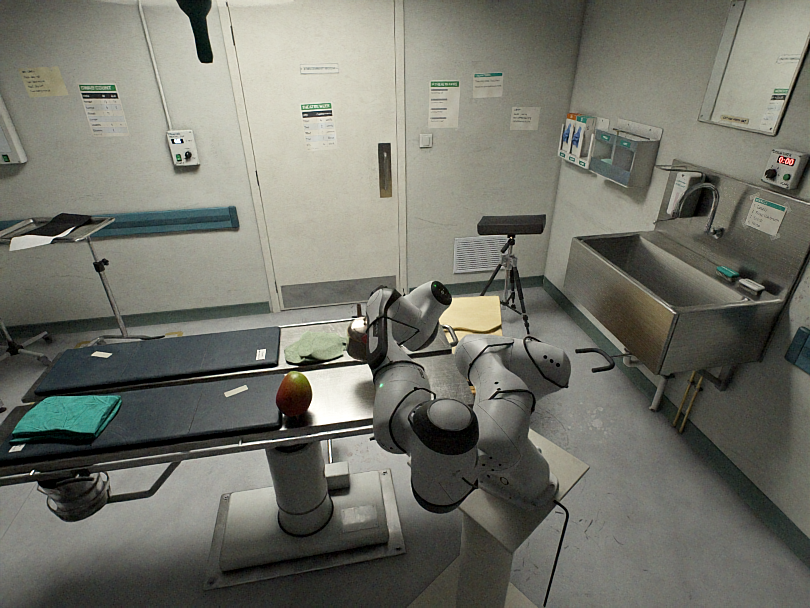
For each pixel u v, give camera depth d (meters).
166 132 2.807
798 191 1.724
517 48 2.977
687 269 2.112
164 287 3.334
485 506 1.089
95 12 2.503
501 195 3.459
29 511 2.072
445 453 0.710
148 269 3.248
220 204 3.119
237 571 1.814
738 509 2.042
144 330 3.378
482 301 2.409
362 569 1.828
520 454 0.788
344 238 3.400
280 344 1.737
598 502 2.081
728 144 2.000
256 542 1.853
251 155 2.992
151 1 1.100
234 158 2.993
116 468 1.267
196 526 1.999
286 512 1.822
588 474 2.215
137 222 3.055
